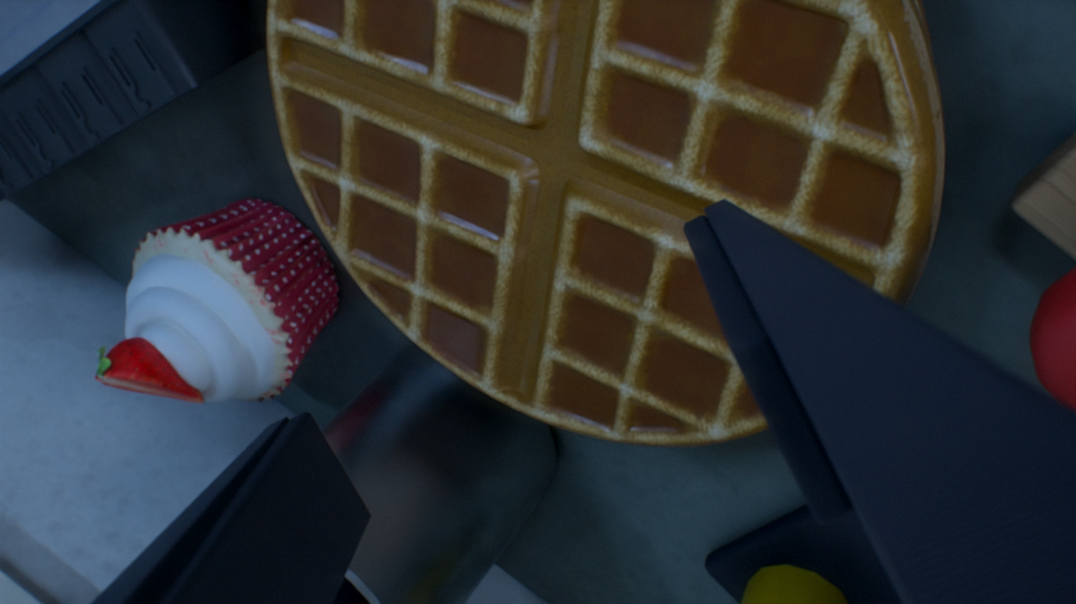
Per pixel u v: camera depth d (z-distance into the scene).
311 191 0.318
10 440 0.414
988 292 0.274
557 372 0.309
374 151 0.299
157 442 0.433
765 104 0.233
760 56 0.230
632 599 0.410
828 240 0.243
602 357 0.298
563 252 0.283
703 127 0.243
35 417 0.423
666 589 0.397
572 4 0.247
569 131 0.267
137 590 0.062
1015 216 0.261
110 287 0.473
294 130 0.309
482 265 0.302
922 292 0.283
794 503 0.344
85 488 0.412
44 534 0.396
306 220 0.387
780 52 0.227
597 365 0.300
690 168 0.250
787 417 0.055
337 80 0.295
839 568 0.337
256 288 0.357
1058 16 0.233
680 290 0.272
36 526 0.397
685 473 0.361
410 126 0.286
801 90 0.229
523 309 0.307
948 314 0.283
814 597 0.336
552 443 0.379
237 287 0.358
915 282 0.247
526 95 0.262
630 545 0.394
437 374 0.367
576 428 0.315
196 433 0.442
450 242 0.303
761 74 0.232
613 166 0.265
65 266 0.472
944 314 0.284
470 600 0.434
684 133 0.247
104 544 0.401
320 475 0.087
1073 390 0.204
